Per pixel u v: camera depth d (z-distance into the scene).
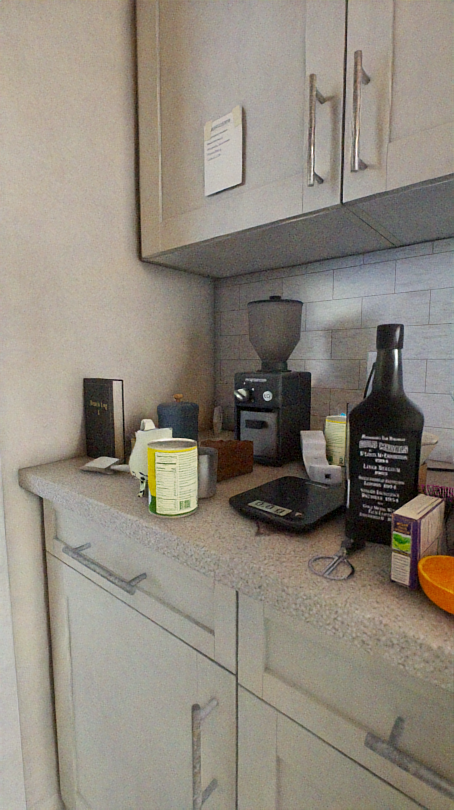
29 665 0.853
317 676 0.428
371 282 0.919
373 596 0.367
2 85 0.732
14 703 0.815
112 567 0.679
